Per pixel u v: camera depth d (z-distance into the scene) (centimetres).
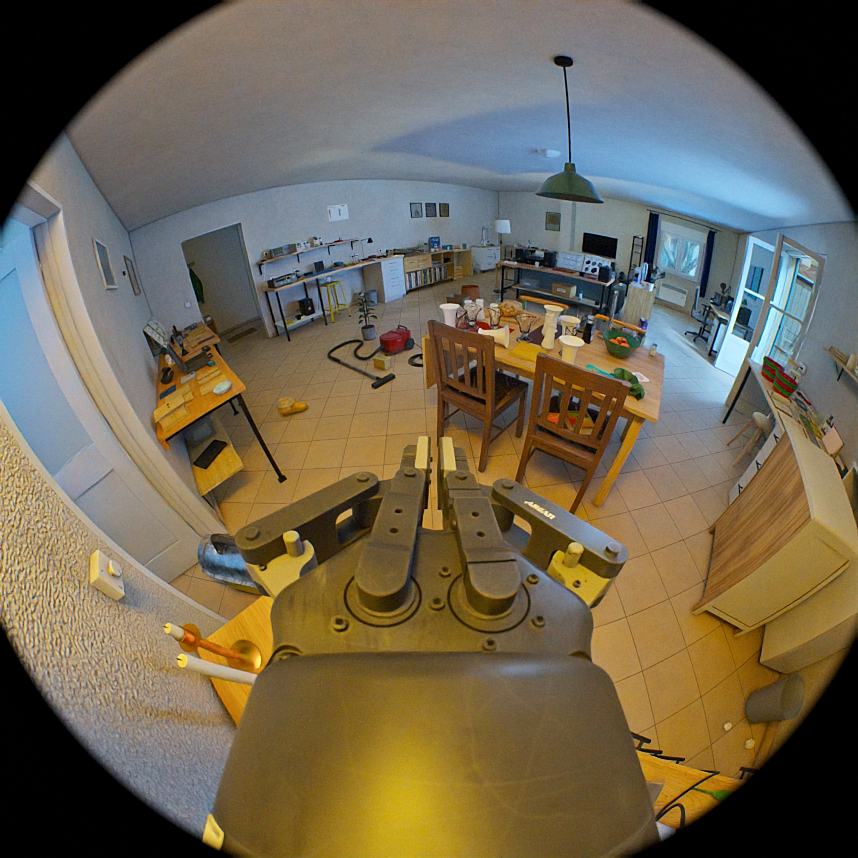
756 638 61.6
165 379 158.7
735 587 68.7
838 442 54.8
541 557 9.3
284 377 310.1
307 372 313.7
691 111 51.4
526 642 5.1
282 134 135.1
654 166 176.4
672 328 414.2
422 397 257.3
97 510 75.8
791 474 58.4
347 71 70.9
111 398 75.7
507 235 746.3
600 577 7.4
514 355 149.1
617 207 491.8
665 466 173.1
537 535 9.4
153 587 39.8
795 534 43.3
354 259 479.7
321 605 5.7
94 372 64.9
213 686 32.8
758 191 92.3
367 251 491.2
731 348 263.8
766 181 67.3
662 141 109.7
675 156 126.5
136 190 100.3
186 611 46.9
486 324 187.9
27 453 15.2
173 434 116.8
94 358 63.6
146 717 11.9
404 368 301.7
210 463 160.1
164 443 112.6
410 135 198.6
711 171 116.7
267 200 309.3
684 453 180.1
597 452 121.9
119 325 99.0
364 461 200.0
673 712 55.8
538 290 446.9
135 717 10.2
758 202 113.4
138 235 191.1
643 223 471.3
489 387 147.1
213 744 18.1
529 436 145.7
